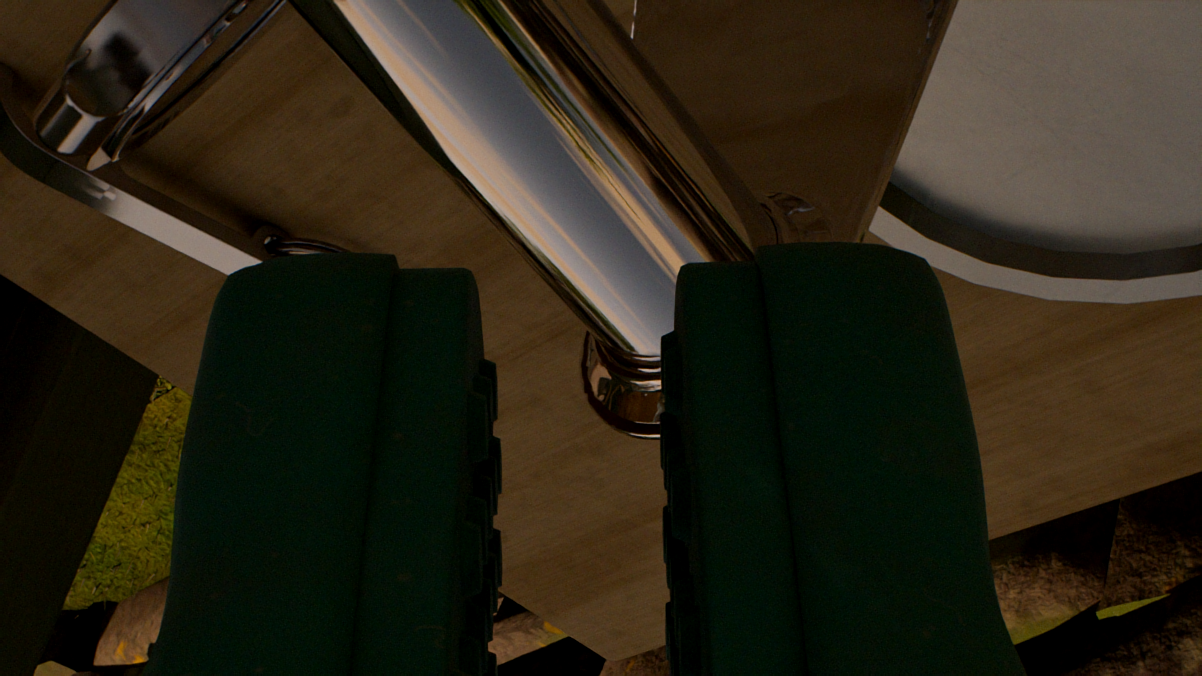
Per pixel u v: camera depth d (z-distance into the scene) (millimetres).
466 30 190
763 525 77
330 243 421
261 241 422
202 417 84
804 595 74
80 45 315
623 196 205
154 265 448
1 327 1231
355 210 414
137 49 311
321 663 71
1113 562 1234
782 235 222
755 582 75
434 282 90
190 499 80
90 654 2467
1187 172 348
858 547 76
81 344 1034
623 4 349
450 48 191
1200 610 1164
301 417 82
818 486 78
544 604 535
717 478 79
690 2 261
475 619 82
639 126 204
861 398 82
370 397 83
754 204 220
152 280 453
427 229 413
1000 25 331
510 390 454
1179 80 332
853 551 75
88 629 2484
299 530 77
